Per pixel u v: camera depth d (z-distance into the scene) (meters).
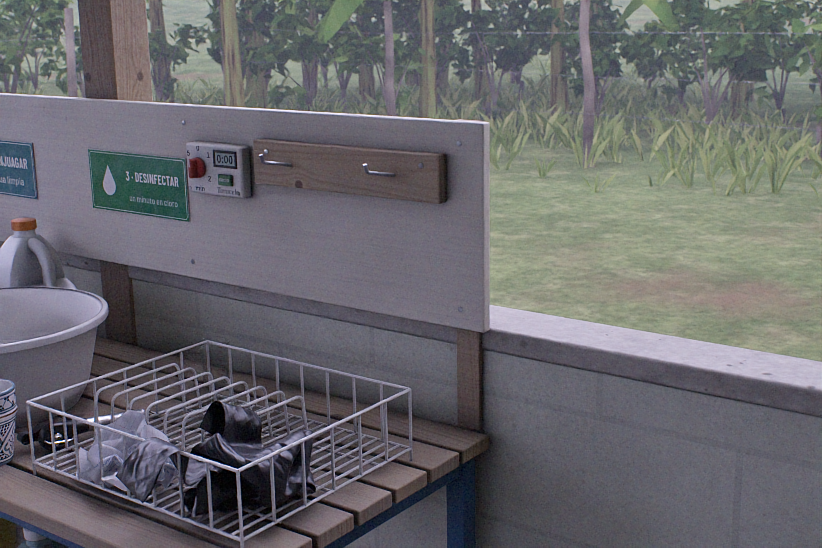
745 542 1.451
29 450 1.622
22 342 1.631
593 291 5.412
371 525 1.468
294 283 1.804
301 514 1.404
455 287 1.611
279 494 1.355
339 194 1.708
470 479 1.647
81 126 2.050
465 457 1.601
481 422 1.663
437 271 1.625
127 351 2.074
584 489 1.584
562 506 1.613
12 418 1.564
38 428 1.619
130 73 2.035
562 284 5.554
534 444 1.620
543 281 5.619
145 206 1.982
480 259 1.575
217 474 1.327
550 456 1.608
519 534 1.670
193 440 1.648
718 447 1.447
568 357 1.551
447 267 1.613
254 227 1.833
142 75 2.058
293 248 1.790
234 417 1.412
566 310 5.095
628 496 1.543
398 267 1.667
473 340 1.634
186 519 1.354
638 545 1.549
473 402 1.657
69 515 1.413
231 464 1.338
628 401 1.513
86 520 1.399
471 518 1.664
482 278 1.580
